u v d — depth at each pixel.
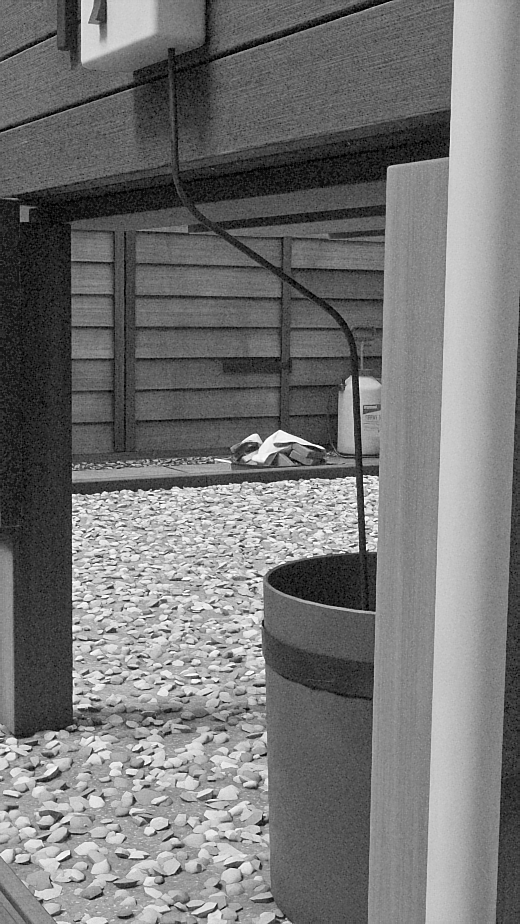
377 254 5.399
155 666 1.723
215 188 1.078
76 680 1.660
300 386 5.300
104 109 1.121
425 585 0.755
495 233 0.426
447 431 0.441
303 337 5.273
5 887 0.811
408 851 0.783
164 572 2.337
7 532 1.423
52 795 1.262
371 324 5.415
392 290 0.770
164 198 1.164
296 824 0.986
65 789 1.294
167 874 1.102
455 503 0.440
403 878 0.789
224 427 5.137
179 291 4.969
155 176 1.114
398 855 0.793
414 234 0.749
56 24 1.210
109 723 1.484
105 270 4.823
